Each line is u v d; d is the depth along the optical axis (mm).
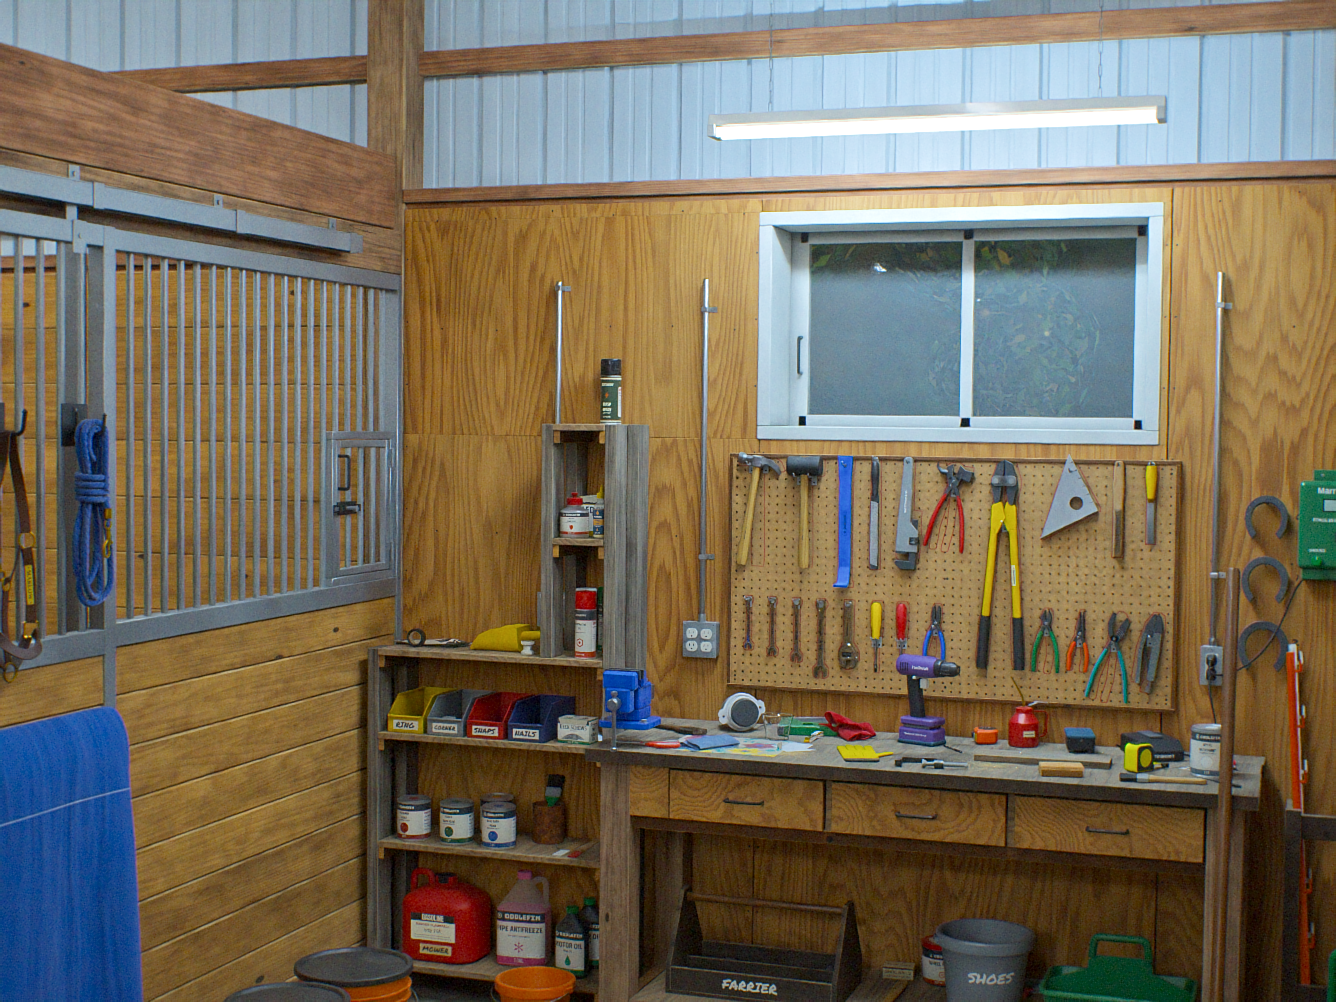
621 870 5224
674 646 5751
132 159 4675
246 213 5004
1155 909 5308
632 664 5701
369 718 5794
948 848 4937
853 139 5685
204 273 6250
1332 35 5221
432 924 5791
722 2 5805
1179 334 5219
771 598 5605
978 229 5613
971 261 5624
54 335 6459
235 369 6225
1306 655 5141
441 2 6120
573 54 5889
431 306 5977
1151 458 5258
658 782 5176
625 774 5208
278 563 6200
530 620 5906
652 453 5749
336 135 6267
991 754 5066
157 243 4740
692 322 5690
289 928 5455
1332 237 5075
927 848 4956
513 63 5958
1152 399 5246
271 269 5258
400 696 5857
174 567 6334
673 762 5127
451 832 5748
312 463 5535
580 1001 5822
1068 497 5298
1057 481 5322
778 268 5667
